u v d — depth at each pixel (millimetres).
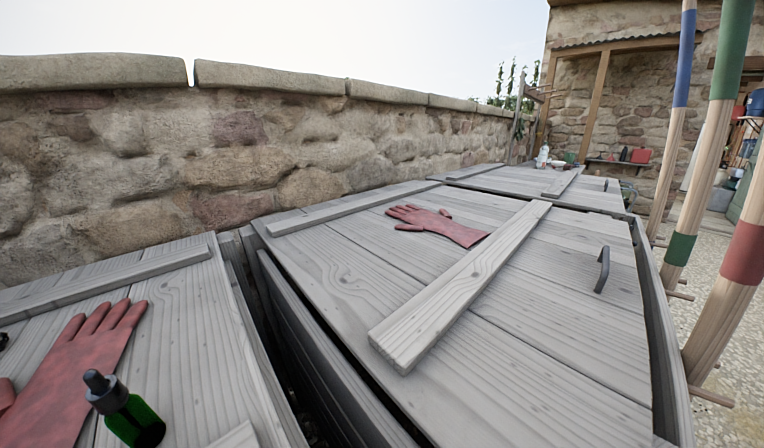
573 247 444
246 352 235
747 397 725
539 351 231
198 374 207
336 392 326
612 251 422
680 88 456
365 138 970
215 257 429
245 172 656
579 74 2979
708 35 1918
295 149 778
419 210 636
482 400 188
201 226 632
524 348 236
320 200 871
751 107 2504
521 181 1057
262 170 688
